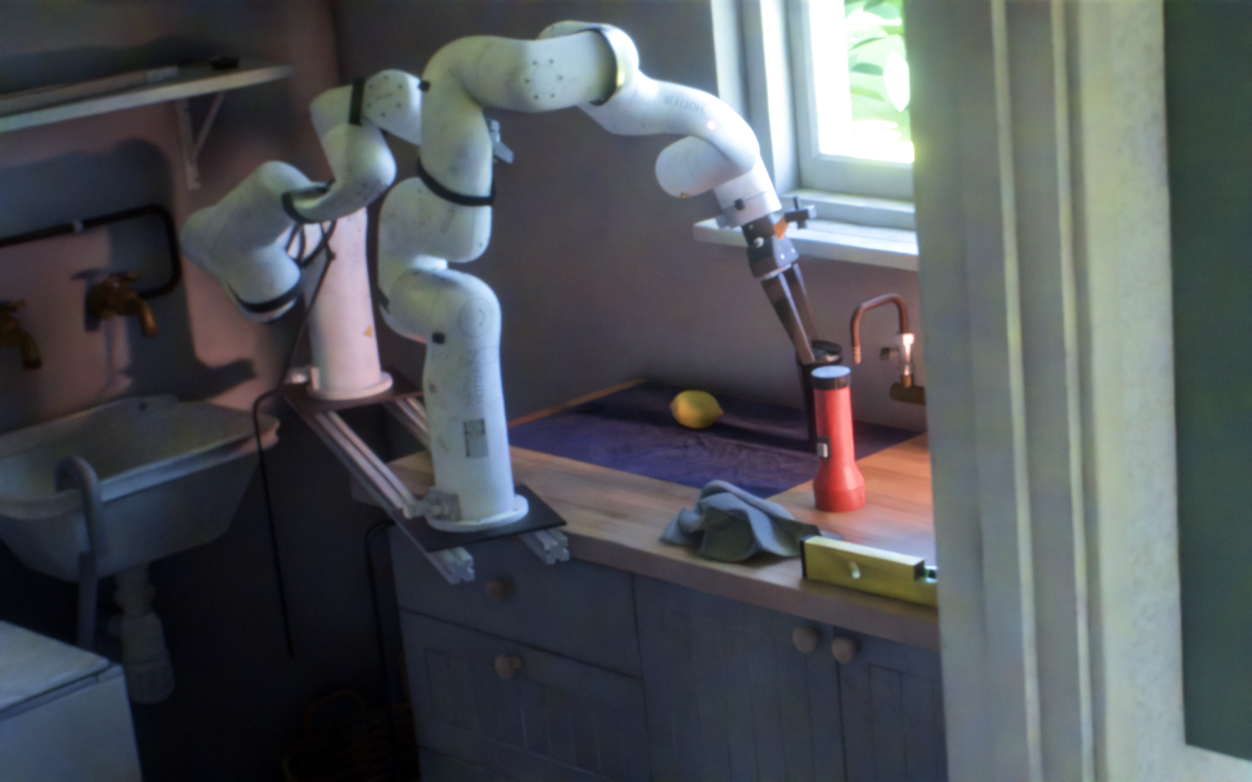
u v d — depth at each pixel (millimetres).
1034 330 1342
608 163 3751
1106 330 1338
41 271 3736
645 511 3215
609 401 3714
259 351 4066
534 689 3342
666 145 3660
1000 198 1318
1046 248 1321
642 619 3155
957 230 1358
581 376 3928
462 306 2986
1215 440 1410
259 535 4122
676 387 3768
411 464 3466
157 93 3620
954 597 1436
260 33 3975
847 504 3167
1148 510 1420
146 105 3833
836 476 3160
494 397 3053
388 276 3065
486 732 3439
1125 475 1374
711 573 3000
